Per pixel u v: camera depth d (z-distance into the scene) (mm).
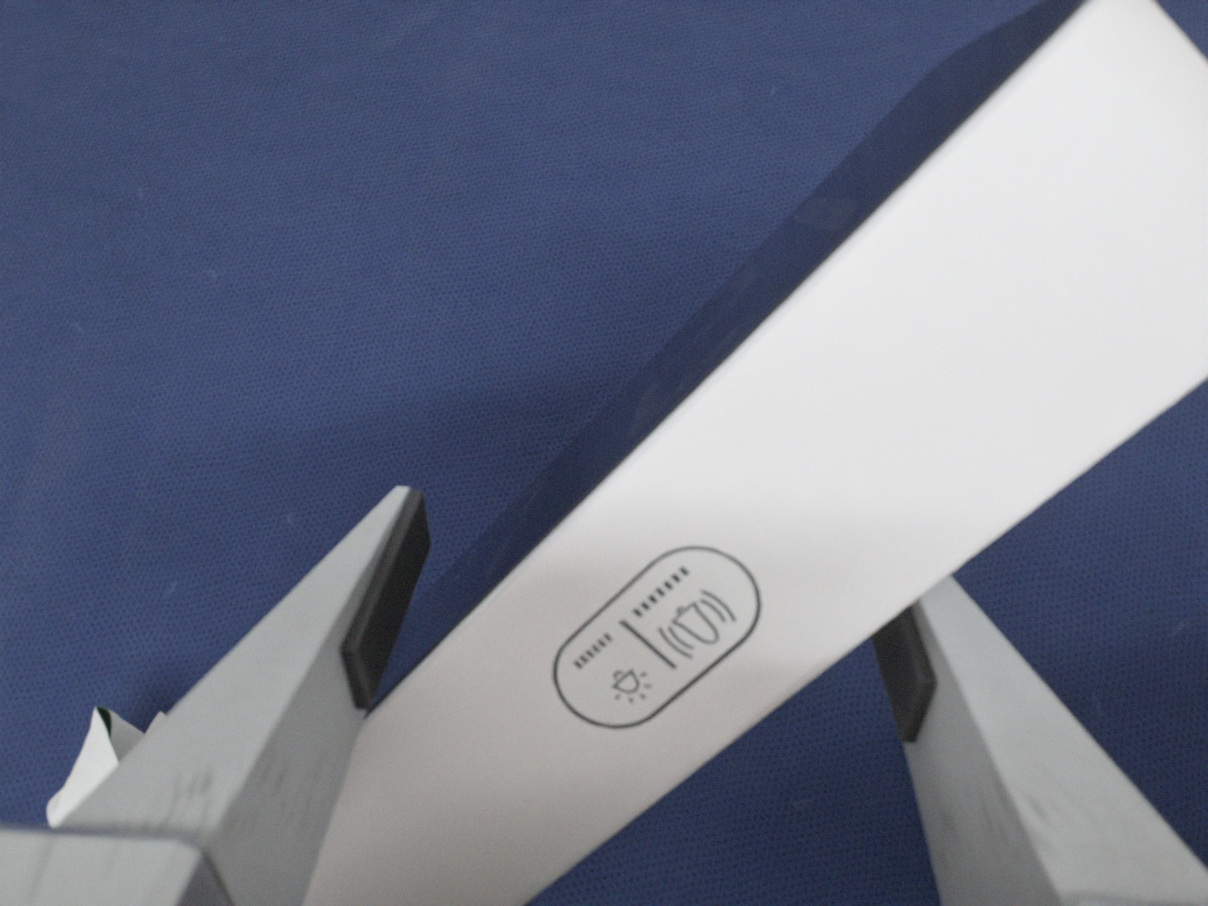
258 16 310
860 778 221
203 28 310
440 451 256
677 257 270
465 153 287
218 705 82
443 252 276
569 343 264
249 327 272
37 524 256
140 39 310
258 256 280
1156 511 237
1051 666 227
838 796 220
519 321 267
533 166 284
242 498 255
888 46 289
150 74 305
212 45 307
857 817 219
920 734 96
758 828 219
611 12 301
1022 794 73
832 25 293
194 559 250
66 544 254
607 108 289
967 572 235
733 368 84
